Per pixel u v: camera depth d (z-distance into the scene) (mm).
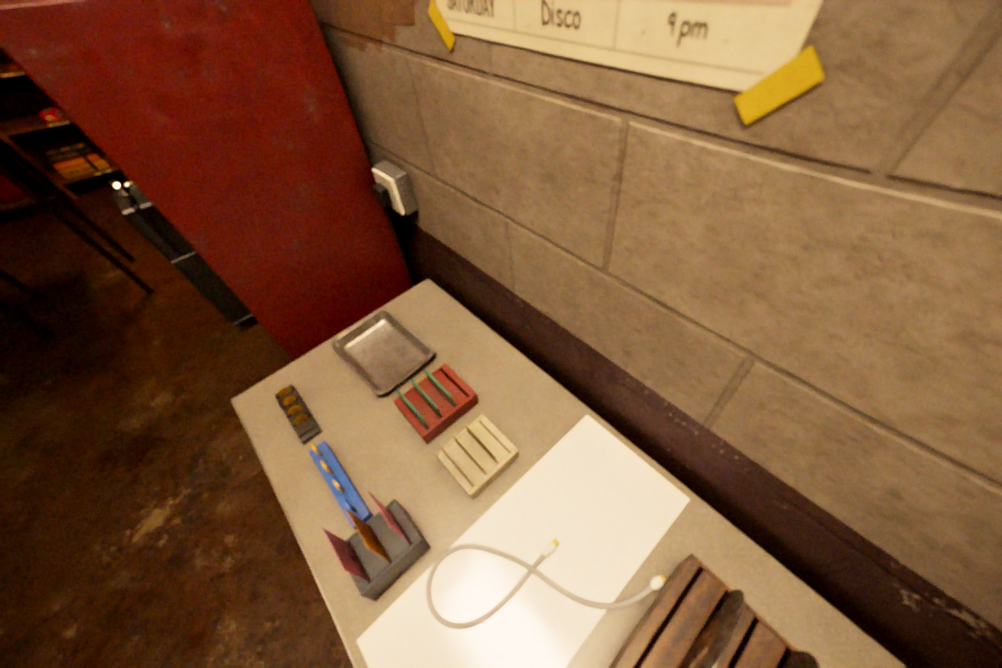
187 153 659
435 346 893
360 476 710
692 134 343
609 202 457
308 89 721
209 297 877
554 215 544
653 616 492
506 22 423
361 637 558
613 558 591
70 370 2186
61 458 1840
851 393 370
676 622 487
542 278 660
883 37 239
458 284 966
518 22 412
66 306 2545
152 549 1542
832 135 276
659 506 632
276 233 814
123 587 1471
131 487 1713
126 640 1370
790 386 414
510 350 866
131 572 1500
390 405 802
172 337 2286
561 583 576
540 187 533
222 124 669
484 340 891
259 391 855
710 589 505
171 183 666
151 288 2571
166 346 2243
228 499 1634
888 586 478
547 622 549
